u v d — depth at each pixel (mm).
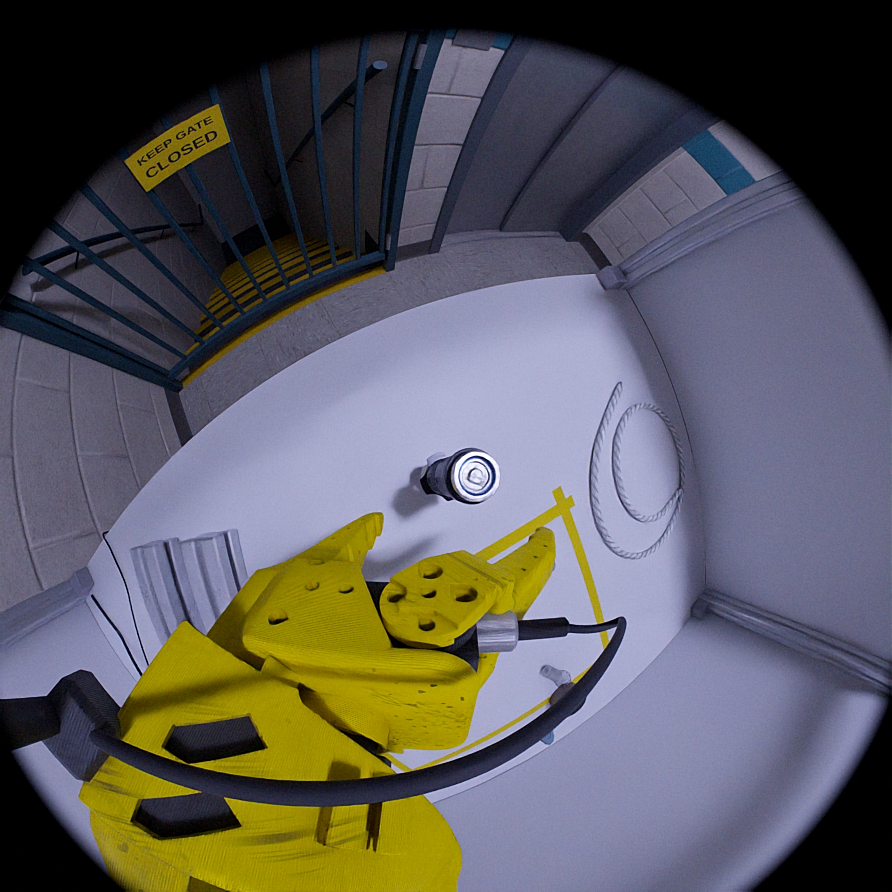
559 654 290
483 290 214
